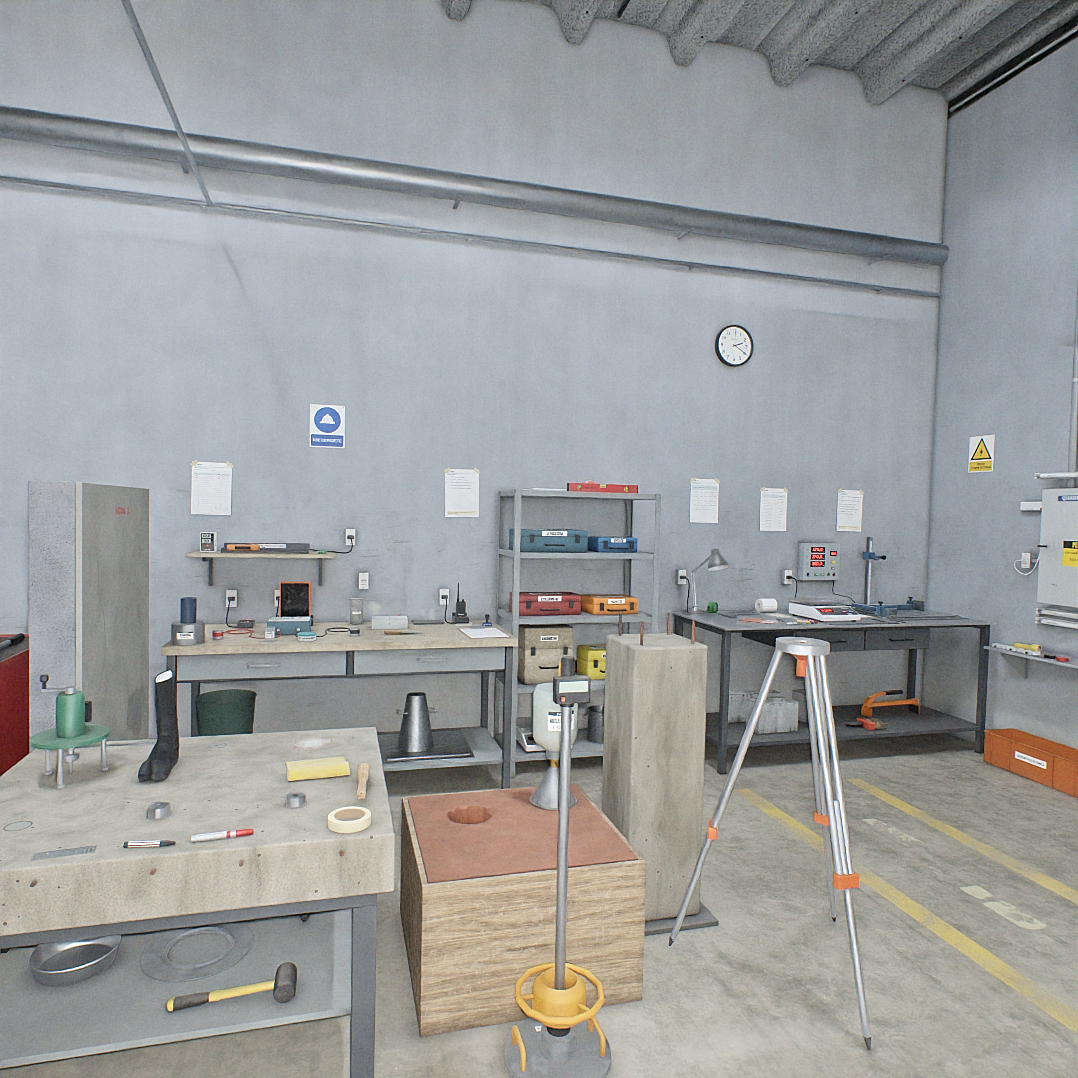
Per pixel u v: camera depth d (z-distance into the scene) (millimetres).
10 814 1873
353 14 4211
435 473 4453
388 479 4380
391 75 4282
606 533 4766
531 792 2801
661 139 4746
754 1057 2057
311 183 4192
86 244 3906
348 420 4304
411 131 4326
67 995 1925
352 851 1790
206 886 1704
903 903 2902
